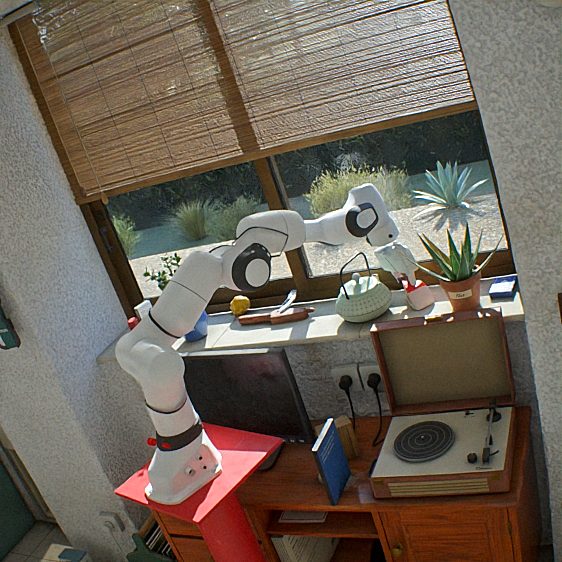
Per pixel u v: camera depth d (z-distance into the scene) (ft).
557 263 4.813
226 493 5.475
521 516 5.552
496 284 6.371
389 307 6.895
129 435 8.709
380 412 6.825
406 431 6.123
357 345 6.817
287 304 7.521
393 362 6.466
